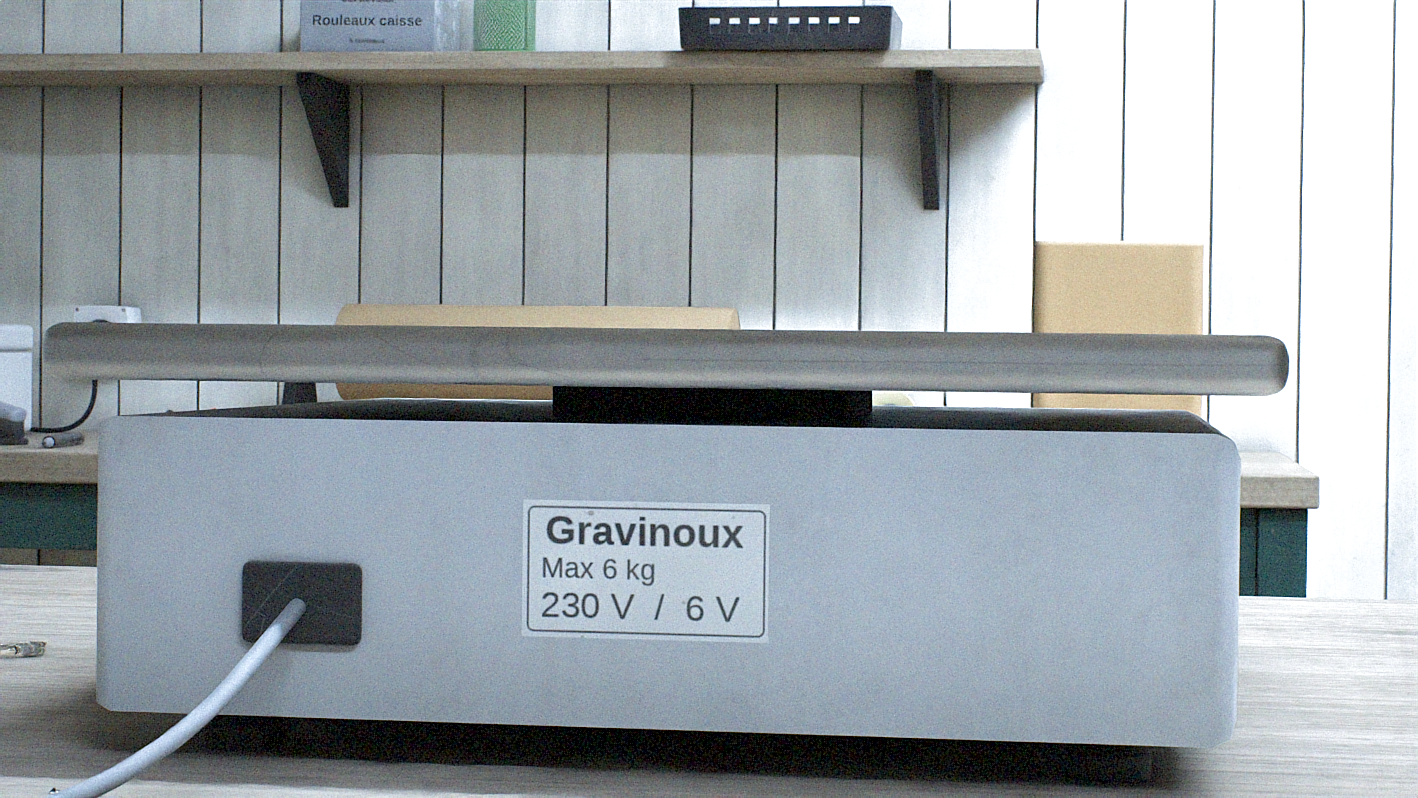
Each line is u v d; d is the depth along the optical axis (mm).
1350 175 3302
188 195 3525
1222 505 617
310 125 3378
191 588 653
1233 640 619
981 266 3371
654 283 3434
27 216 3558
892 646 628
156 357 643
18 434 3065
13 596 1067
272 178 3507
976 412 796
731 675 634
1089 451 620
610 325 3279
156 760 575
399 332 636
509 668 642
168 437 654
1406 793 629
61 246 3552
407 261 3482
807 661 631
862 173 3404
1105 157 3346
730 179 3417
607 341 627
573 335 629
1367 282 3300
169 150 3528
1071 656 622
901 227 3385
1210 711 617
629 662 637
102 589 658
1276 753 689
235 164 3515
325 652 648
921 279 3382
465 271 3470
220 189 3518
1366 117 3298
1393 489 3299
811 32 3343
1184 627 618
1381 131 3296
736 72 3261
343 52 3283
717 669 634
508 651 642
